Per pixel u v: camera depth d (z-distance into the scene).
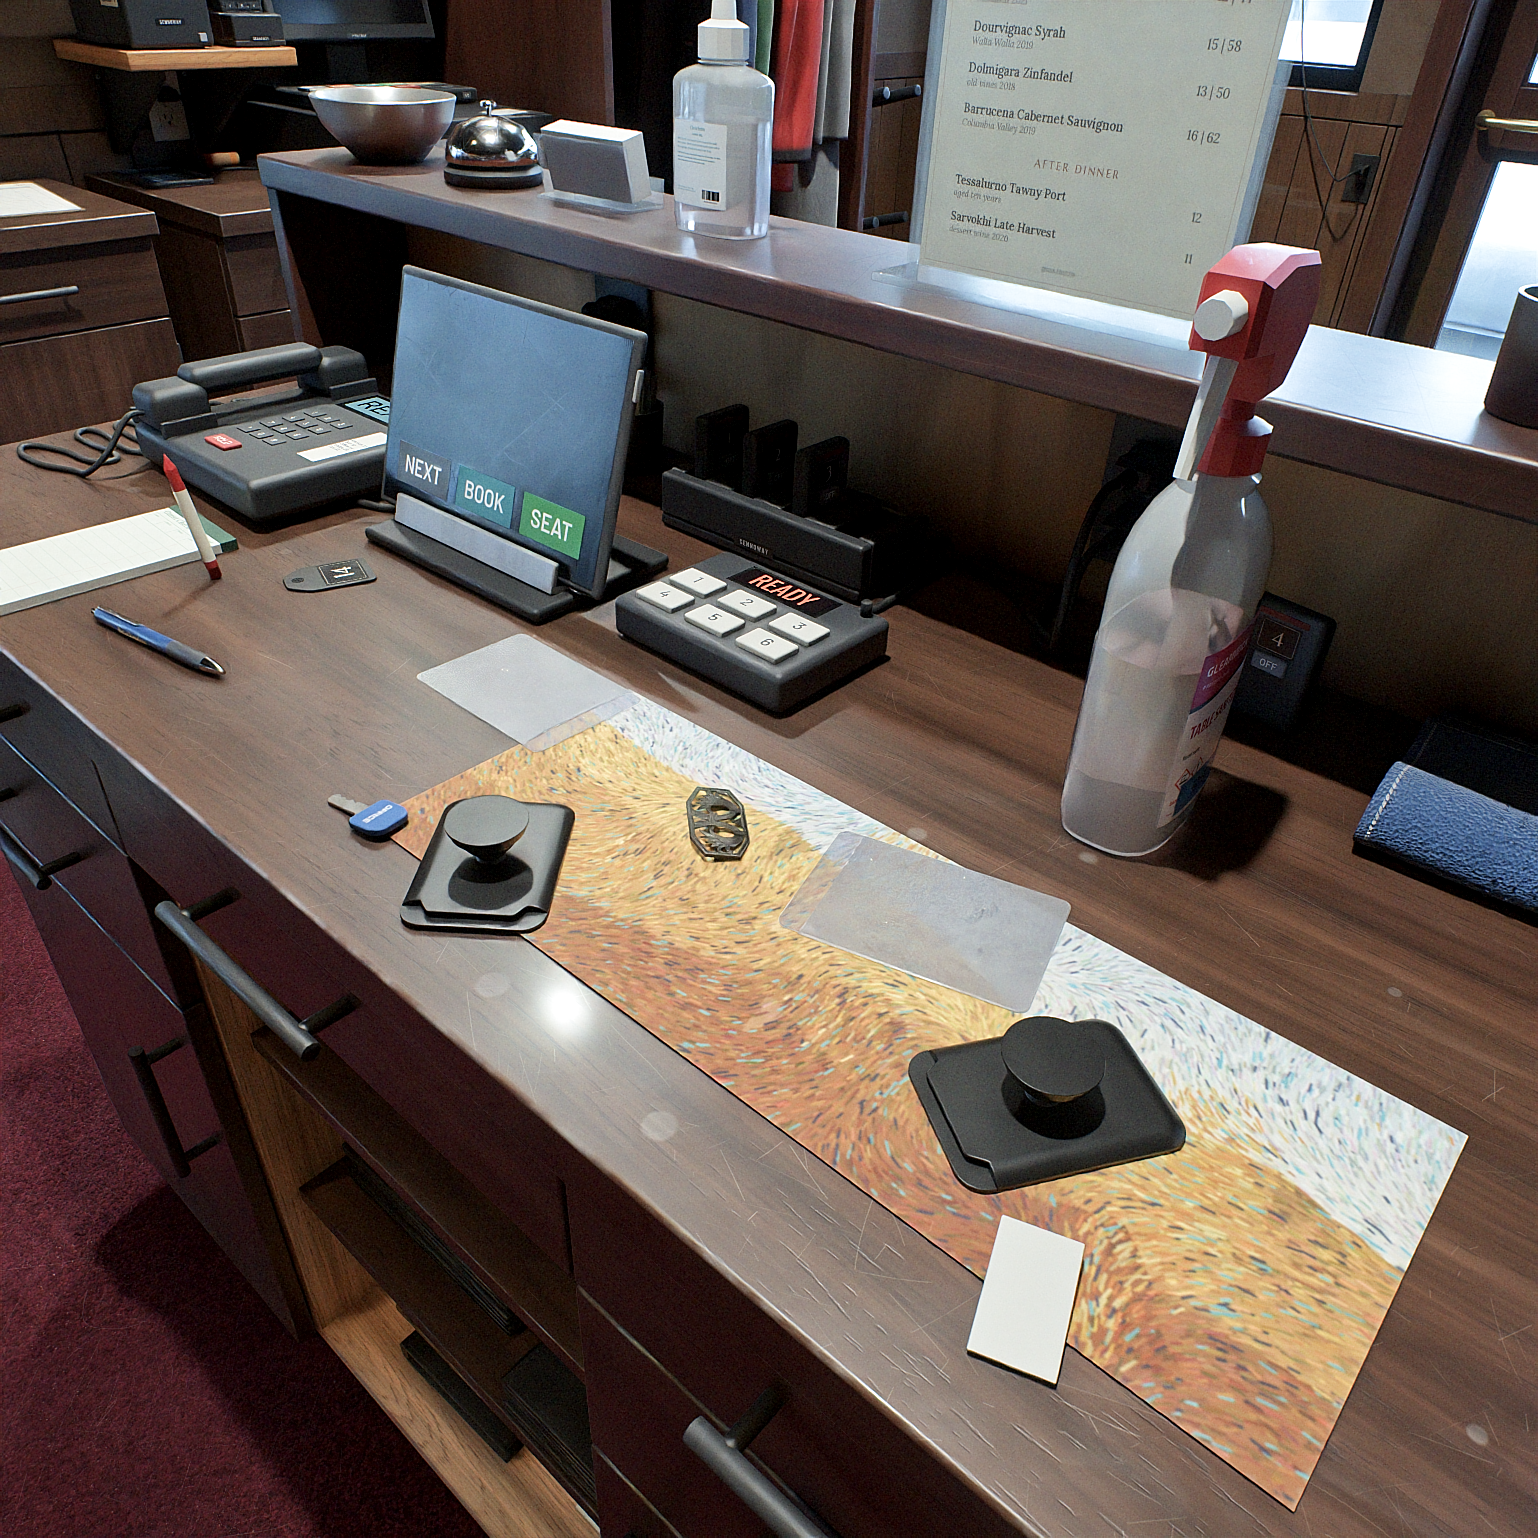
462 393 0.834
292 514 0.928
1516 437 0.544
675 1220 0.426
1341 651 0.751
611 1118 0.462
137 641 0.755
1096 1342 0.393
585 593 0.794
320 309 1.183
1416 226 3.206
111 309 1.916
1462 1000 0.533
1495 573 0.673
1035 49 0.674
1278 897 0.588
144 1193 1.459
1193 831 0.630
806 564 0.849
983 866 0.599
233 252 1.945
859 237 0.874
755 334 0.964
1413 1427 0.375
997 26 0.683
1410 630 0.717
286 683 0.720
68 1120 1.543
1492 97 3.040
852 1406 0.386
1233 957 0.551
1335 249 3.267
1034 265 0.727
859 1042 0.497
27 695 0.743
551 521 0.799
